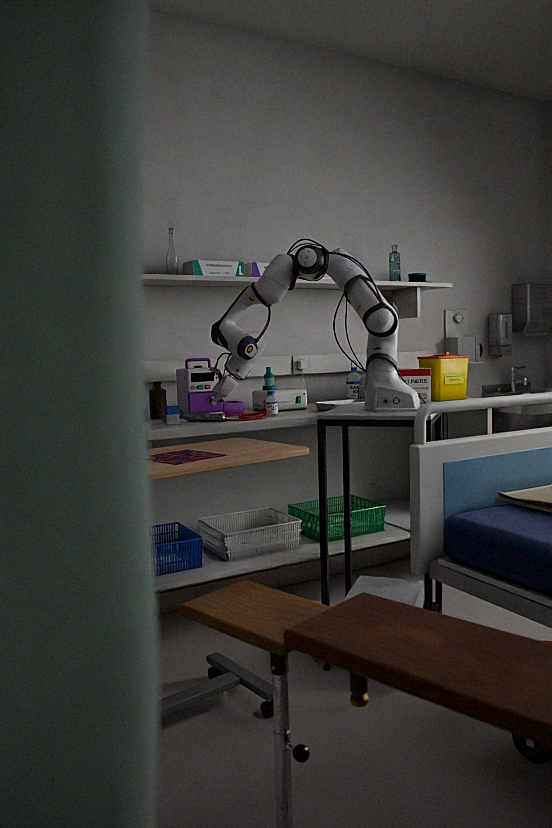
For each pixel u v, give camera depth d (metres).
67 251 0.288
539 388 4.045
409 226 3.467
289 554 2.713
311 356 3.170
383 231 3.387
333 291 3.264
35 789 0.290
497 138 3.733
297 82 3.086
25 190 0.282
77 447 0.294
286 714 1.217
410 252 3.482
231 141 2.945
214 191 2.923
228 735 1.989
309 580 3.298
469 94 3.609
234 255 2.992
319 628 1.048
